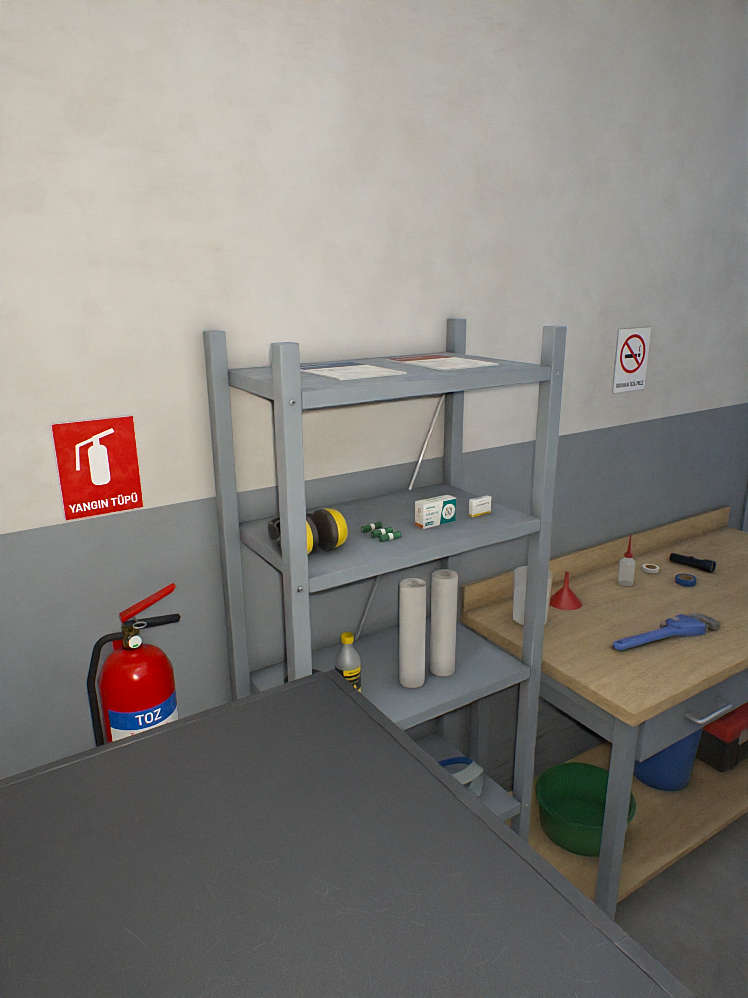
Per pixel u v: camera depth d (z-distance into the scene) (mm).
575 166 1833
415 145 1565
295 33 1363
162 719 1401
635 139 1925
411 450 1778
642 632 1892
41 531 1342
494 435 1921
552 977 581
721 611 2006
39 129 1177
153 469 1430
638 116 1909
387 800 777
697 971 1900
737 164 2188
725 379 2450
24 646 1380
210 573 1560
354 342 1609
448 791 790
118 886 670
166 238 1330
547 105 1734
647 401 2245
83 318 1287
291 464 1191
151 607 1504
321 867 690
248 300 1448
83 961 597
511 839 725
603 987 572
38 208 1205
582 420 2100
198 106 1302
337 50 1416
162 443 1426
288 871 686
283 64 1366
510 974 583
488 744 2251
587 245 1928
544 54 1691
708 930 2018
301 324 1526
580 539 2239
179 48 1260
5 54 1127
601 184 1899
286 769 827
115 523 1416
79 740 1492
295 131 1412
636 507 2358
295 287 1497
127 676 1352
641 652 1793
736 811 2162
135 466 1405
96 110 1215
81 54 1182
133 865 694
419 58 1517
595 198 1900
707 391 2410
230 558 1537
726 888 2155
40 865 695
